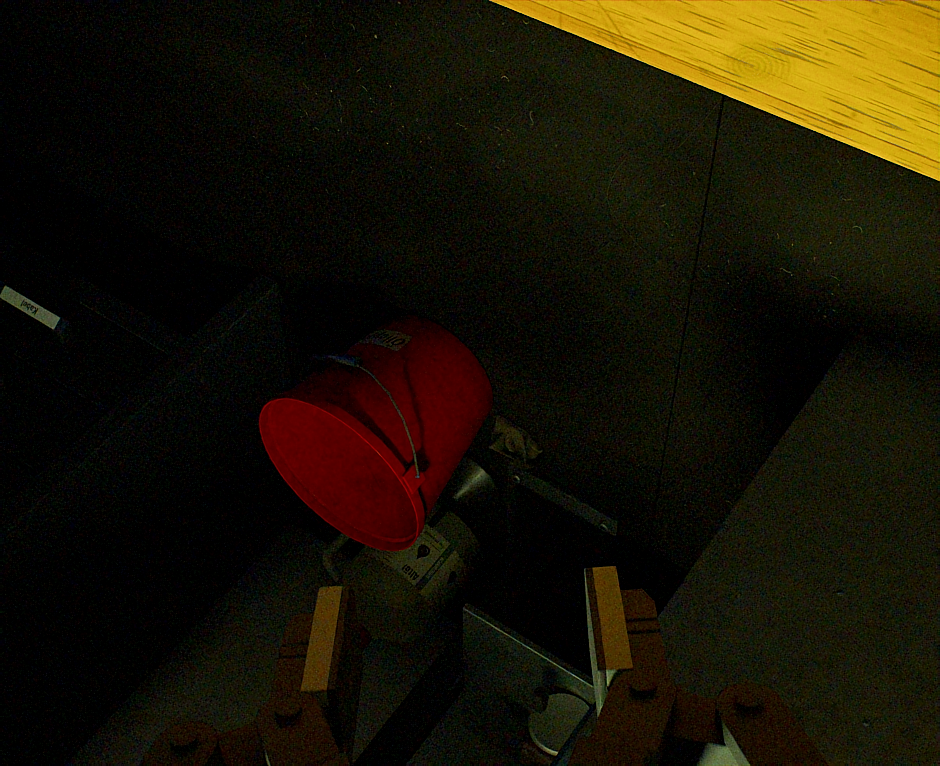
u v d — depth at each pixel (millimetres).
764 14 318
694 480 1905
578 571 2231
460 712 2537
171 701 2560
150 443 2102
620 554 2145
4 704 2078
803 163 1435
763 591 1298
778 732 235
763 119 1429
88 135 2285
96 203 2424
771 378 1678
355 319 2161
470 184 1779
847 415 1448
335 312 2183
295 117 1911
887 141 320
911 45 300
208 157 2110
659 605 2174
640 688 246
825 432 1437
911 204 1387
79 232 2537
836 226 1463
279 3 1772
